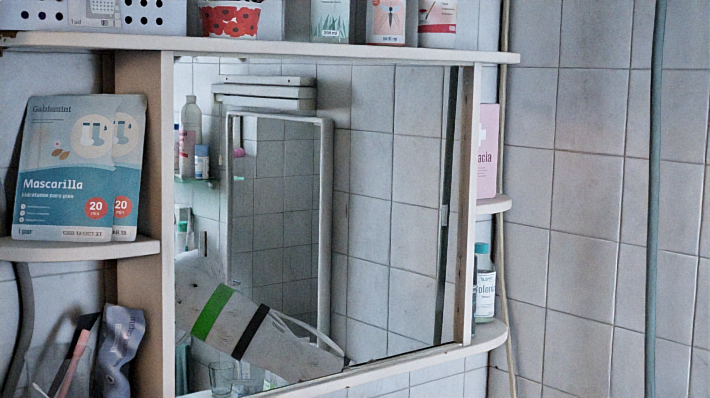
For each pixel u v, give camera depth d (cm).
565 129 168.2
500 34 177.7
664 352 155.5
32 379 125.4
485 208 158.0
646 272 151.6
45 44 107.7
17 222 116.8
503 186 180.7
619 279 161.4
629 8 156.2
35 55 120.4
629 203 158.8
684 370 152.8
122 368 126.2
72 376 120.1
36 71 120.7
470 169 154.1
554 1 168.1
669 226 153.2
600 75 161.6
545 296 174.5
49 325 126.0
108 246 114.1
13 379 121.9
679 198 151.4
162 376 120.8
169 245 119.0
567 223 169.3
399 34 147.3
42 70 121.2
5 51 118.0
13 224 116.8
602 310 164.6
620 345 162.2
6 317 122.0
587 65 163.5
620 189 160.0
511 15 176.2
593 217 164.8
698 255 149.6
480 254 181.6
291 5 145.6
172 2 115.1
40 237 116.3
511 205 179.4
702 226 148.5
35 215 116.5
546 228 173.3
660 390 156.6
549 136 171.1
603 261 163.7
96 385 129.4
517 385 181.5
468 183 154.7
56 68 122.4
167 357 120.8
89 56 125.1
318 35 139.5
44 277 124.8
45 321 125.6
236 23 124.8
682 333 152.6
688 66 148.5
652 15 152.8
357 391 164.6
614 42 158.9
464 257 156.6
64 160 117.7
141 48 112.5
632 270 159.2
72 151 117.8
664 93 152.1
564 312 171.4
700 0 146.1
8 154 119.7
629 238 159.3
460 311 158.2
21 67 119.4
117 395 121.5
